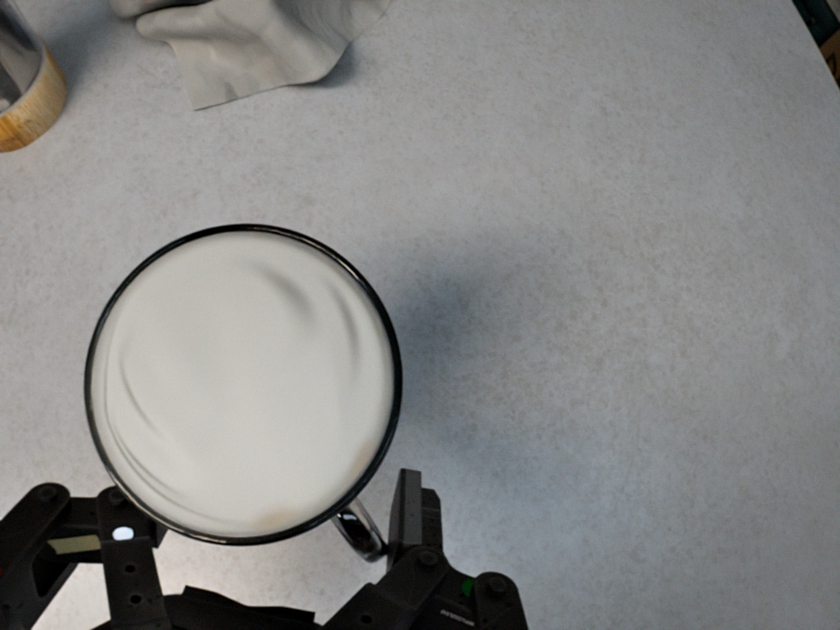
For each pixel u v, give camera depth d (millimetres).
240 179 295
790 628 266
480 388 281
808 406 299
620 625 259
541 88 330
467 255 298
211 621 113
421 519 161
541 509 270
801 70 366
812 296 317
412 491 172
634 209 316
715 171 330
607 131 327
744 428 291
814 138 350
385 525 261
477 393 281
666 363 295
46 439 251
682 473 282
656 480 279
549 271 301
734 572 271
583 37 344
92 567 239
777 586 271
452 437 274
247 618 116
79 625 231
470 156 312
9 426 250
